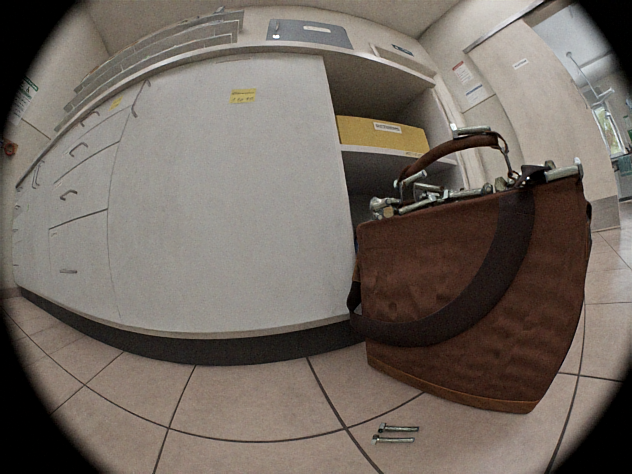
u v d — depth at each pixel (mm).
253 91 389
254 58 399
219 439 111
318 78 449
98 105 189
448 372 180
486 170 1454
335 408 226
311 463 95
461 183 592
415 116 745
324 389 286
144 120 291
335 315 393
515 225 124
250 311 343
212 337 326
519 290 118
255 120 386
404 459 77
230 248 347
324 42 752
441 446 75
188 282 311
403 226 270
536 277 101
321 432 165
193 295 311
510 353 106
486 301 149
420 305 239
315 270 391
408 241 264
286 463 91
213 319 317
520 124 877
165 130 315
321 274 394
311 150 417
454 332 180
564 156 489
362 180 730
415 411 175
